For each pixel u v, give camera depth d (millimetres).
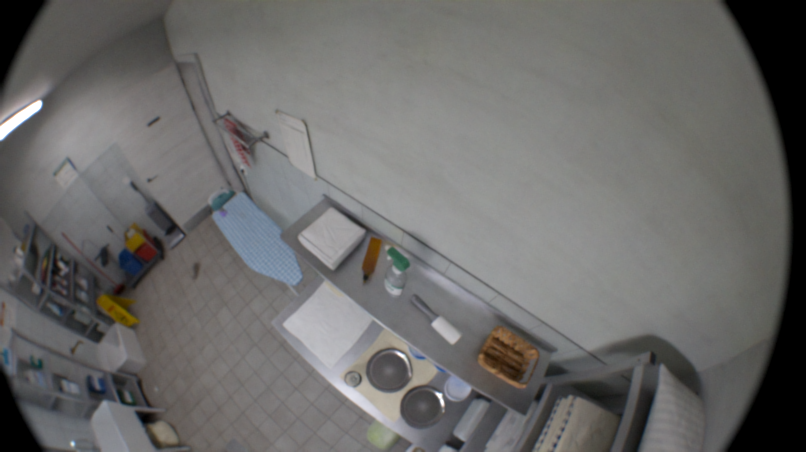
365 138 658
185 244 2499
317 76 596
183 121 1832
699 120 105
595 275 418
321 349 1206
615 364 386
